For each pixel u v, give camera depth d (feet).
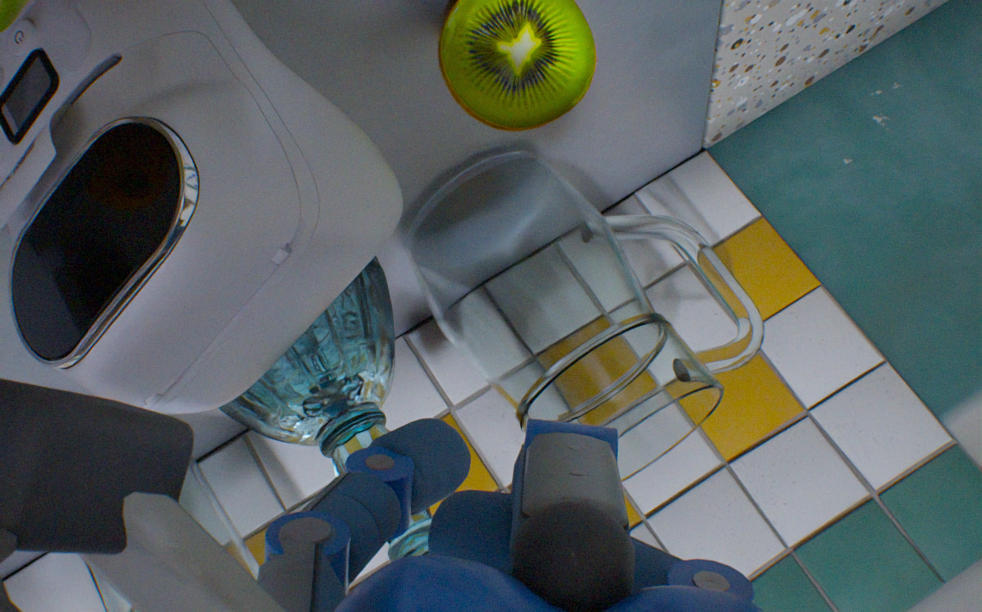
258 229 0.808
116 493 0.438
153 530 0.445
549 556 0.522
